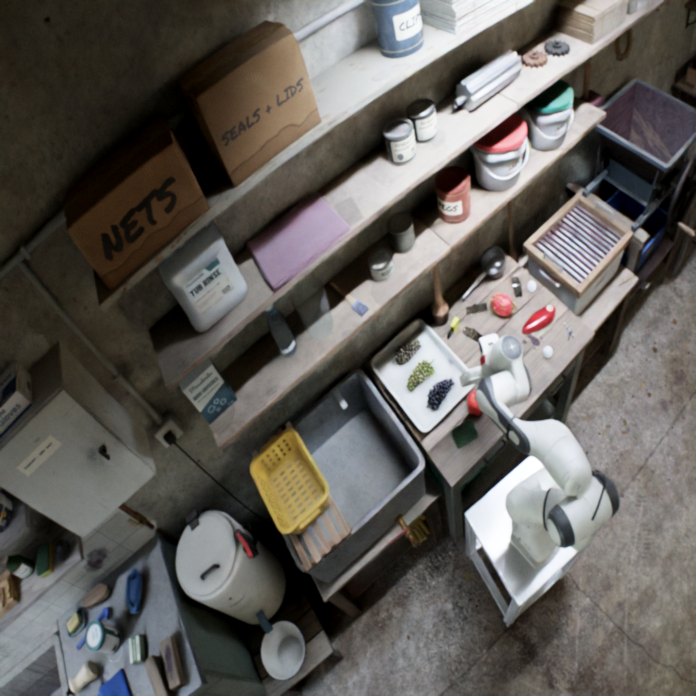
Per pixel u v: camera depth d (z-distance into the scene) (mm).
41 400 1057
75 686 1491
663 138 2005
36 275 1038
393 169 1377
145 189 889
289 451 1804
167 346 1264
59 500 1217
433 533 2226
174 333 1283
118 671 1535
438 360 1950
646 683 1659
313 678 2134
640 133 2108
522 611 1908
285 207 1399
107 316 1227
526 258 2349
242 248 1387
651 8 1545
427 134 1382
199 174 1108
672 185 1999
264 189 1323
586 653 1825
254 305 1241
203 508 1946
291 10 1075
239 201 1295
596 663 1786
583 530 1032
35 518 1413
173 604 1649
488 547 1672
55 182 959
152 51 942
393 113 1438
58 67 835
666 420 2239
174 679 1448
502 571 1610
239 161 987
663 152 2017
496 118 1378
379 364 2027
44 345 1144
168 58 972
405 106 1449
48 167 931
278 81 938
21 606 1313
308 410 1943
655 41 2115
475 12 1110
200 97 860
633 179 2062
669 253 2467
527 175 1665
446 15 1126
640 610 1830
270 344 1591
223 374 1584
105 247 901
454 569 2229
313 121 1044
